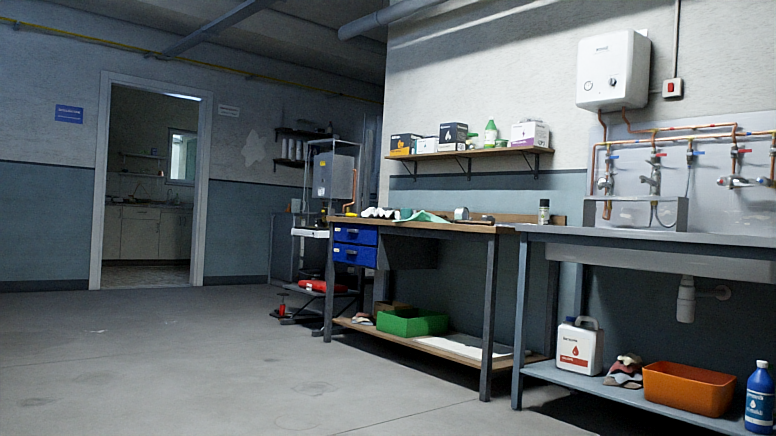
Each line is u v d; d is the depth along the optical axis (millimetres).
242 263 6583
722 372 2489
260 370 3096
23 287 5172
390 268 3540
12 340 3415
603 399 2916
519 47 3432
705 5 2608
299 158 6807
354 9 4996
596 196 2733
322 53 5528
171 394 2614
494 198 3533
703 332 2557
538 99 3309
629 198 2604
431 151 3763
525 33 3401
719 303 2511
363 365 3324
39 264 5248
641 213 2795
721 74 2544
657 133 2750
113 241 7638
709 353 2534
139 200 8233
